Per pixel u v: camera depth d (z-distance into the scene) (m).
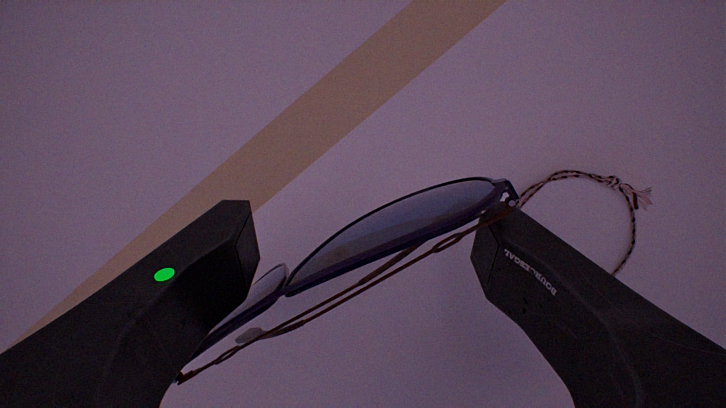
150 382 0.079
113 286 0.081
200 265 0.091
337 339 0.195
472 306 0.190
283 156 0.192
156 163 0.197
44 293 0.203
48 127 0.200
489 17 0.184
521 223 0.106
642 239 0.183
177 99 0.195
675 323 0.076
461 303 0.190
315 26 0.189
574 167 0.184
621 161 0.183
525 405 0.190
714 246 0.181
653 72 0.180
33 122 0.200
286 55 0.190
